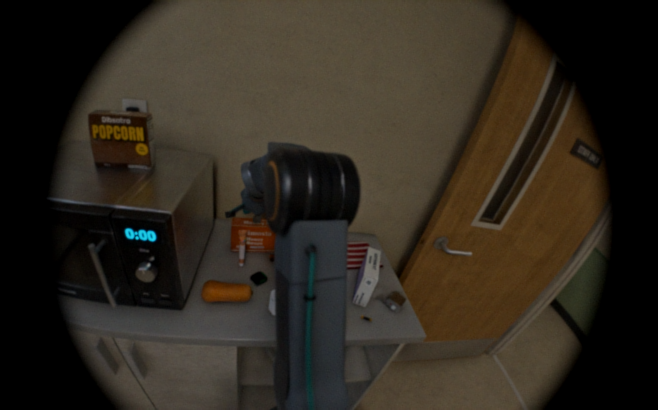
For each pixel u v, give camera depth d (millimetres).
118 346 584
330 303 282
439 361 1657
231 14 622
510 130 778
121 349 593
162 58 649
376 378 947
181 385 736
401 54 750
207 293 622
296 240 257
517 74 675
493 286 1256
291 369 275
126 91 675
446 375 1572
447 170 1019
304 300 267
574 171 905
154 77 673
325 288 277
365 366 1012
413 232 1184
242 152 851
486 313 1402
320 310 277
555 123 790
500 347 1730
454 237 1017
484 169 852
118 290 513
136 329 532
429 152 961
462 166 853
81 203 428
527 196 946
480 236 1034
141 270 478
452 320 1383
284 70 730
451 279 1169
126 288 526
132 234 452
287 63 720
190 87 710
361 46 722
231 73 710
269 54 698
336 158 281
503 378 1614
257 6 622
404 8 674
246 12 626
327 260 275
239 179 903
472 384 1542
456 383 1532
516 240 1082
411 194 1059
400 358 1558
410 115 868
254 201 652
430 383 1503
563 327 2207
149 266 488
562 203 995
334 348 290
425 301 1239
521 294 1350
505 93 707
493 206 1174
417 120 882
